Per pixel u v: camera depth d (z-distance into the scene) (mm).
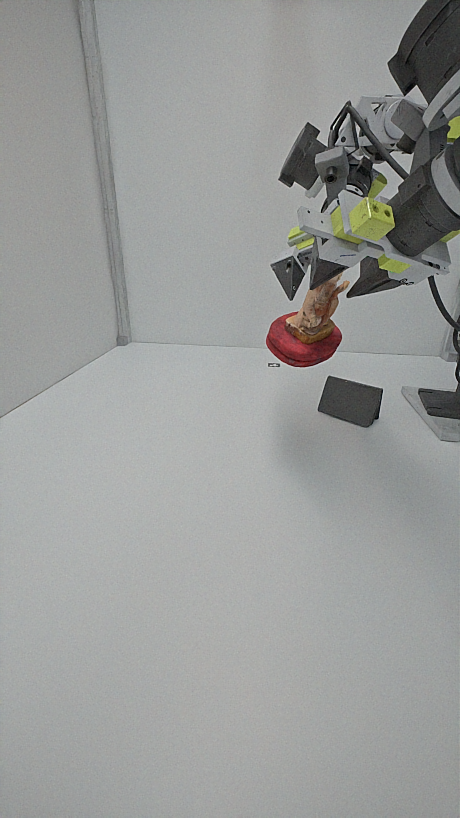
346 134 470
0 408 682
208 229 1035
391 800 217
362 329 1099
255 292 1094
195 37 857
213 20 840
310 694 268
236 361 1029
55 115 784
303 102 883
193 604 334
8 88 649
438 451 589
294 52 845
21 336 726
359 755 236
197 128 935
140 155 978
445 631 313
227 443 605
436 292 469
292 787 222
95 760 232
